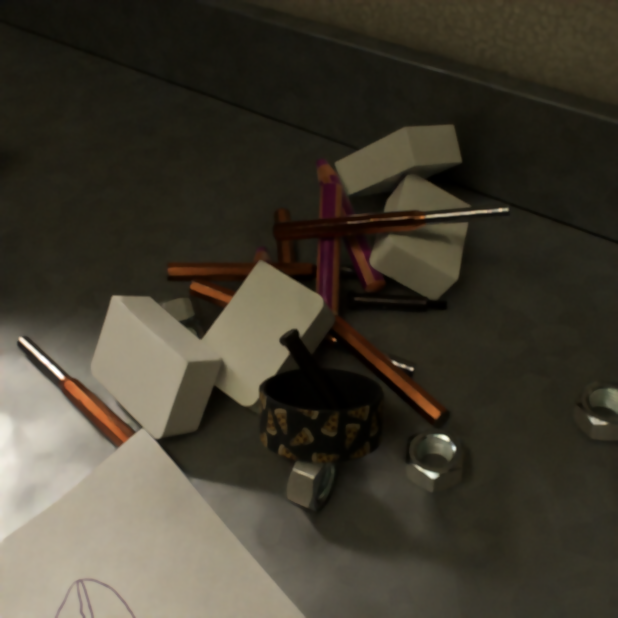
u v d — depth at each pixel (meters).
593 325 0.534
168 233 0.633
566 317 0.541
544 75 0.565
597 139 0.548
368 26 0.632
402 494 0.457
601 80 0.542
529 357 0.519
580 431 0.477
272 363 0.484
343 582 0.424
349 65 0.642
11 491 0.478
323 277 0.545
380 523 0.446
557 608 0.406
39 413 0.518
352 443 0.438
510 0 0.548
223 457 0.484
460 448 0.456
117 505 0.459
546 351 0.522
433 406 0.464
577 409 0.473
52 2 0.835
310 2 0.653
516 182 0.610
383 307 0.553
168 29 0.749
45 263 0.619
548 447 0.471
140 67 0.808
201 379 0.474
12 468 0.490
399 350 0.532
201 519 0.449
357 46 0.628
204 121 0.740
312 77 0.674
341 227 0.539
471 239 0.601
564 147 0.567
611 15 0.512
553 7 0.532
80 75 0.816
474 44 0.584
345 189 0.614
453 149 0.586
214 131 0.727
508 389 0.503
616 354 0.516
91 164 0.706
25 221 0.657
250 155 0.697
